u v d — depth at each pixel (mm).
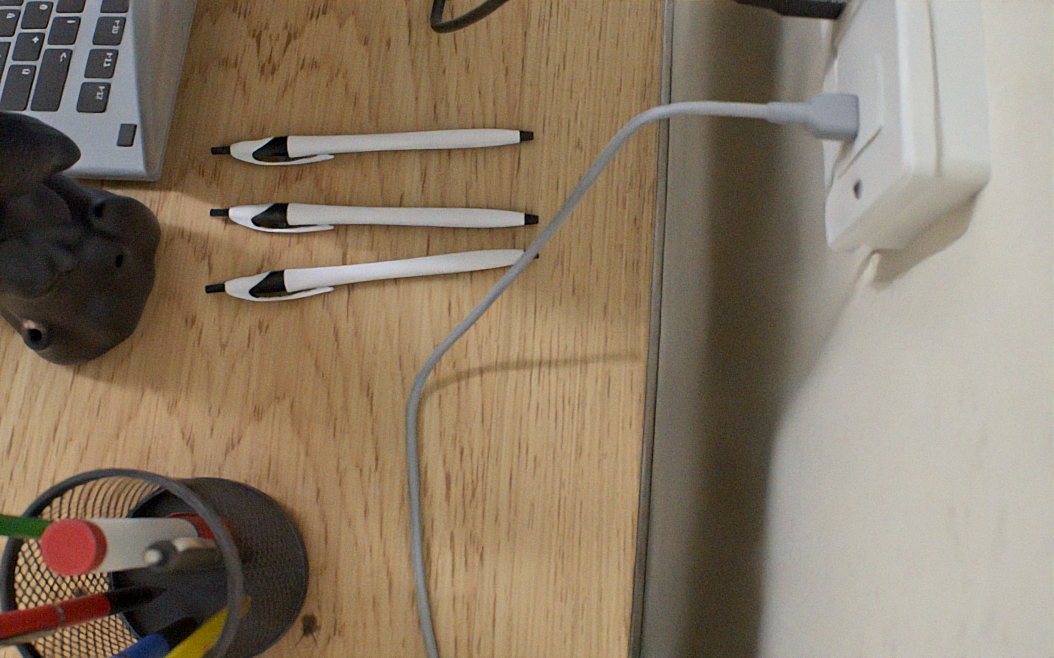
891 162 255
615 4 452
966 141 246
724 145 712
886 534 305
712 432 673
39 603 391
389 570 394
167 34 339
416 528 394
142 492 378
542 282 422
